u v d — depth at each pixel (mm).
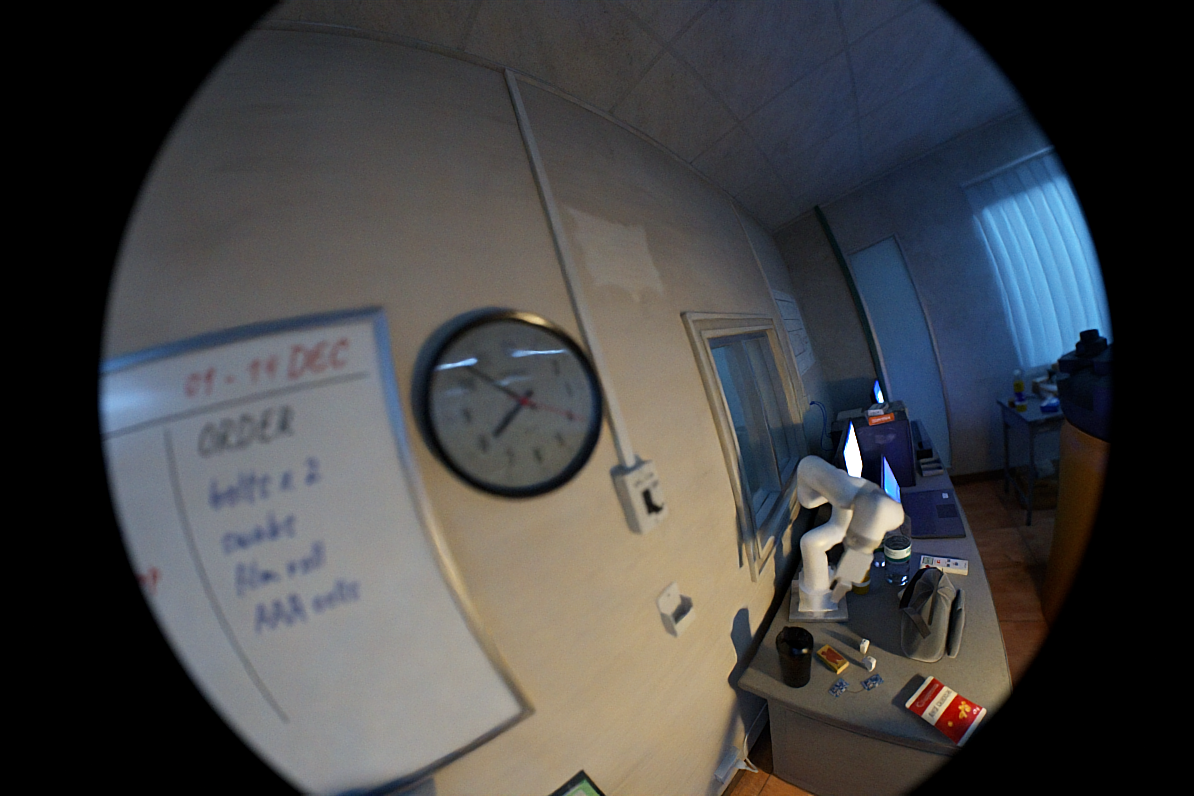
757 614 694
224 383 160
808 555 653
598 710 331
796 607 668
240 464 160
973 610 299
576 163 634
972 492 1146
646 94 762
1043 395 657
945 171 989
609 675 366
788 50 557
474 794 168
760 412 1025
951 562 457
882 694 287
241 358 176
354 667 170
